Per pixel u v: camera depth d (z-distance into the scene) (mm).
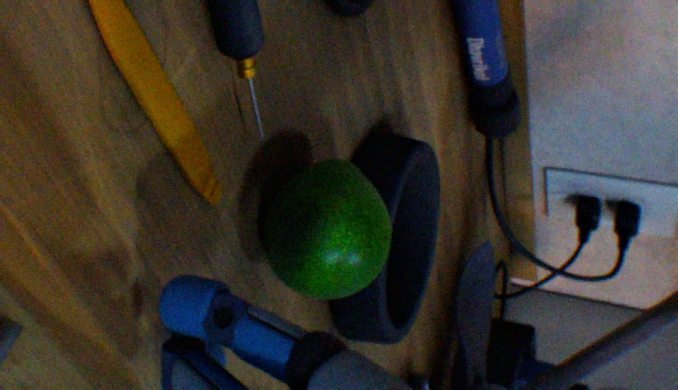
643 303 1081
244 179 394
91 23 280
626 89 829
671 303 613
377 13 528
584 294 1116
